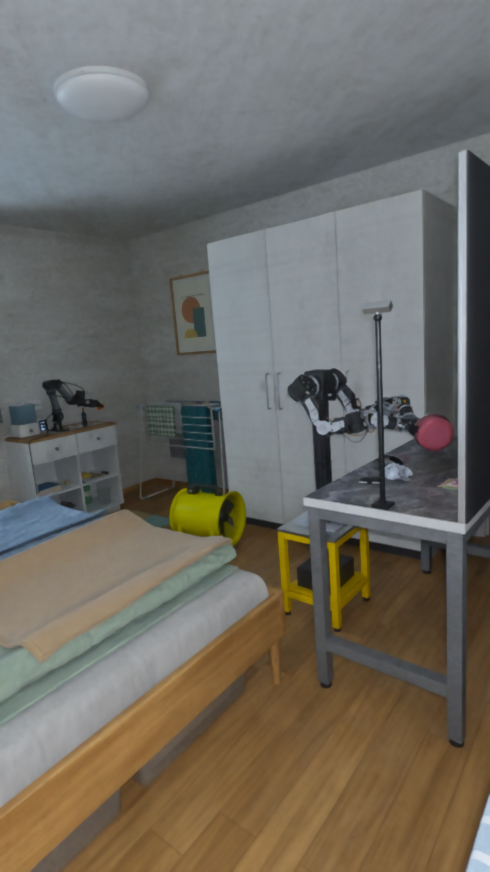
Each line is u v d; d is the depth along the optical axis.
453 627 1.588
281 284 3.175
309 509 1.869
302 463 3.345
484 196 1.424
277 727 1.815
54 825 1.219
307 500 1.855
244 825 1.459
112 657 1.500
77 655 1.409
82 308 4.439
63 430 3.943
